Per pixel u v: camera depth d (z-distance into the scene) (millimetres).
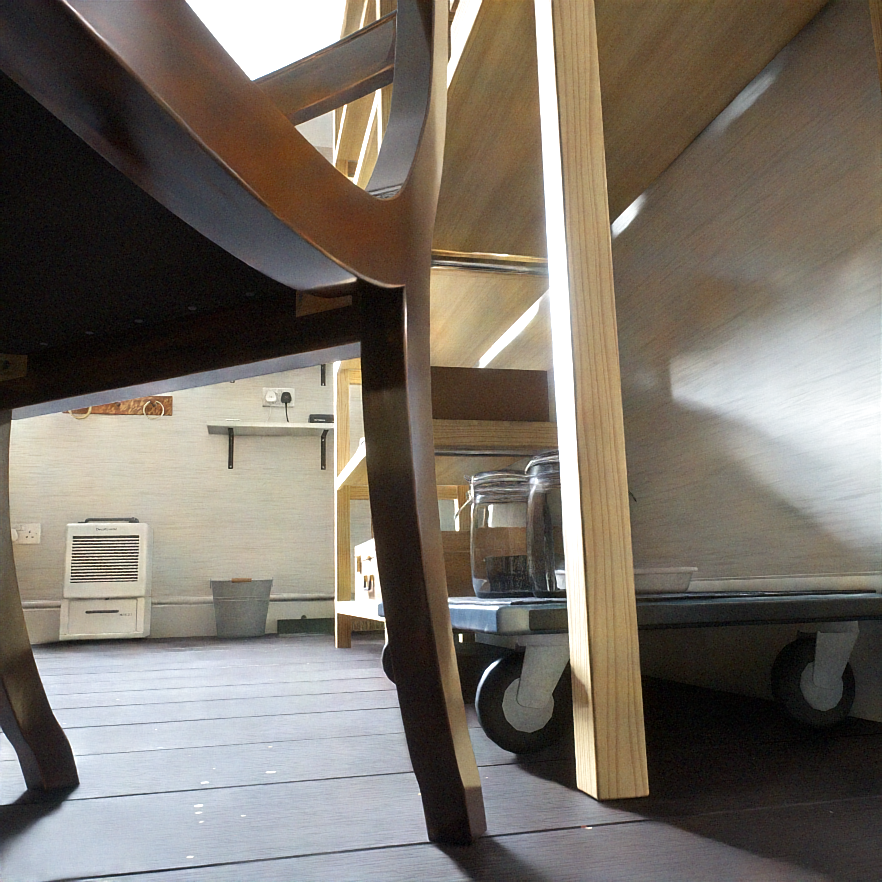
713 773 703
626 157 1371
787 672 878
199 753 860
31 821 611
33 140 364
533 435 1702
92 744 934
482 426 1679
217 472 3657
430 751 513
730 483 1261
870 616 843
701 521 1340
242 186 342
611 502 666
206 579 3563
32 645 3112
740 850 499
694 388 1367
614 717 634
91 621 3157
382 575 499
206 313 588
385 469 493
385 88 1755
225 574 3586
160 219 444
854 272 1007
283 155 374
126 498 3546
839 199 1035
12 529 3363
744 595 840
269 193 359
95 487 3524
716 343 1304
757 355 1198
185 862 506
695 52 1105
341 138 2589
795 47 1124
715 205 1313
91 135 311
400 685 508
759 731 894
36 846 548
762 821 558
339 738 925
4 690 684
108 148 318
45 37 266
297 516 3705
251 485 3682
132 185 407
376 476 495
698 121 1270
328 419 3643
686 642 1344
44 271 508
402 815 599
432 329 2243
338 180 426
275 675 1673
